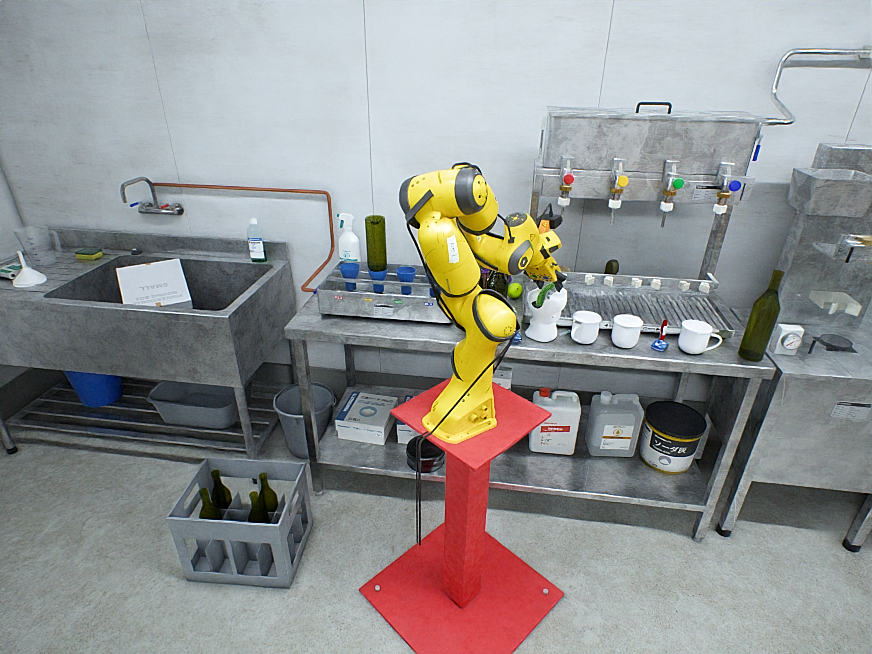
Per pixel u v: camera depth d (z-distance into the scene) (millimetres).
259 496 2121
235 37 2141
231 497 2336
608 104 2059
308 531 2149
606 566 2046
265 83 2208
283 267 2457
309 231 2493
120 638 1777
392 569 2009
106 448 2609
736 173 1780
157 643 1763
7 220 2624
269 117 2271
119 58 2246
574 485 2145
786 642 1791
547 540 2151
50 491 2355
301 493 2030
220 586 1952
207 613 1858
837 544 2150
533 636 1799
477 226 1359
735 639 1798
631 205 2225
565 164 1822
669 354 1776
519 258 1496
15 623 1819
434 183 1179
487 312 1294
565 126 1789
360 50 2096
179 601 1897
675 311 2001
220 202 2490
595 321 1776
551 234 1617
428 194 1183
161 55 2216
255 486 2396
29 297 2116
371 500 2330
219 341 2051
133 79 2279
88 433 2463
